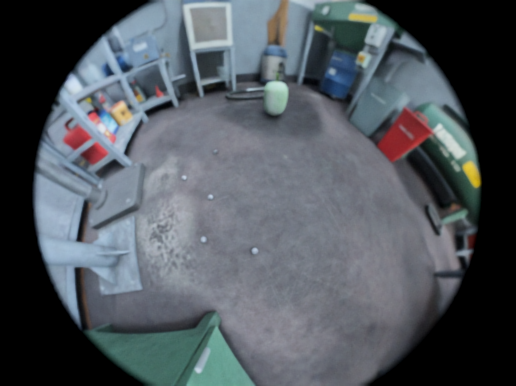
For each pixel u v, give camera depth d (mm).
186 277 303
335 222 415
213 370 72
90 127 216
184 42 570
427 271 255
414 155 757
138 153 561
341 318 240
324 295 289
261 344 210
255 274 326
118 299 205
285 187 478
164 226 375
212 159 534
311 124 748
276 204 442
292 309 272
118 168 502
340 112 986
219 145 582
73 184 189
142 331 170
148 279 275
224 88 1125
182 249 345
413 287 237
